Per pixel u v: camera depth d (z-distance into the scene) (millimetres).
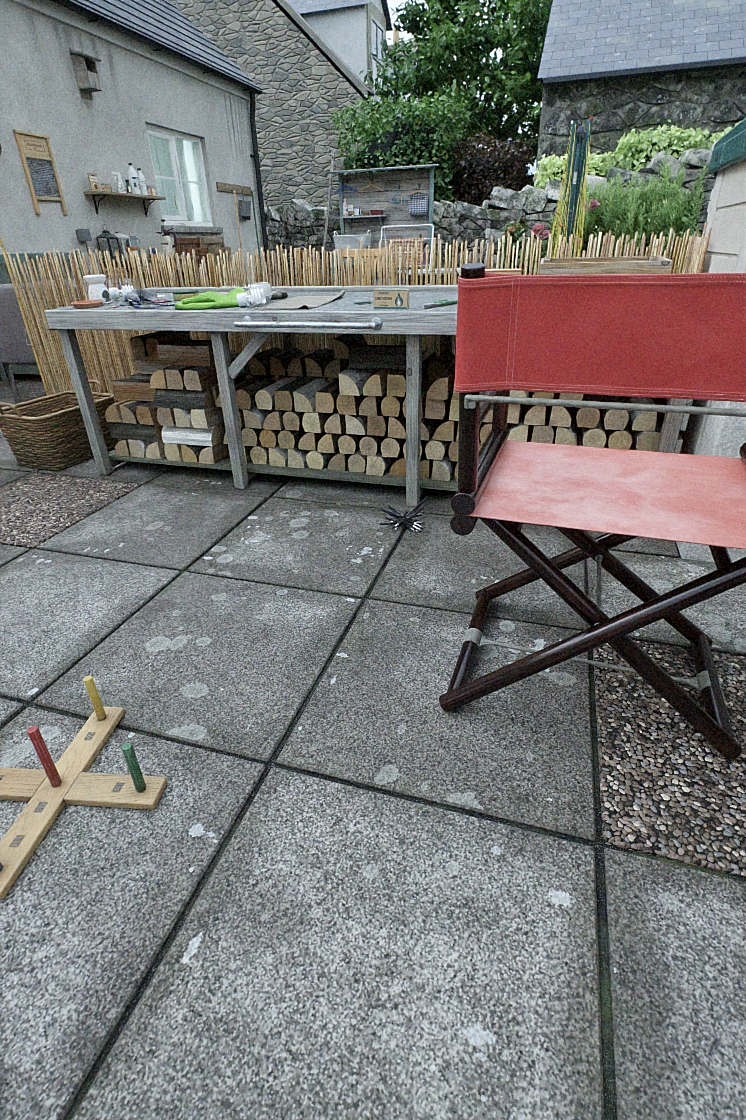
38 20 4410
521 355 820
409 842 941
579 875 884
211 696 1262
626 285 722
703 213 6280
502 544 1854
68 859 931
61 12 4557
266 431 2292
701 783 1028
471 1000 743
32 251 4604
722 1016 721
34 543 1949
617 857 909
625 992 747
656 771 1053
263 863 915
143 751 1127
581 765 1069
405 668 1325
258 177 7571
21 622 1533
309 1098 662
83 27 4768
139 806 1004
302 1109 653
